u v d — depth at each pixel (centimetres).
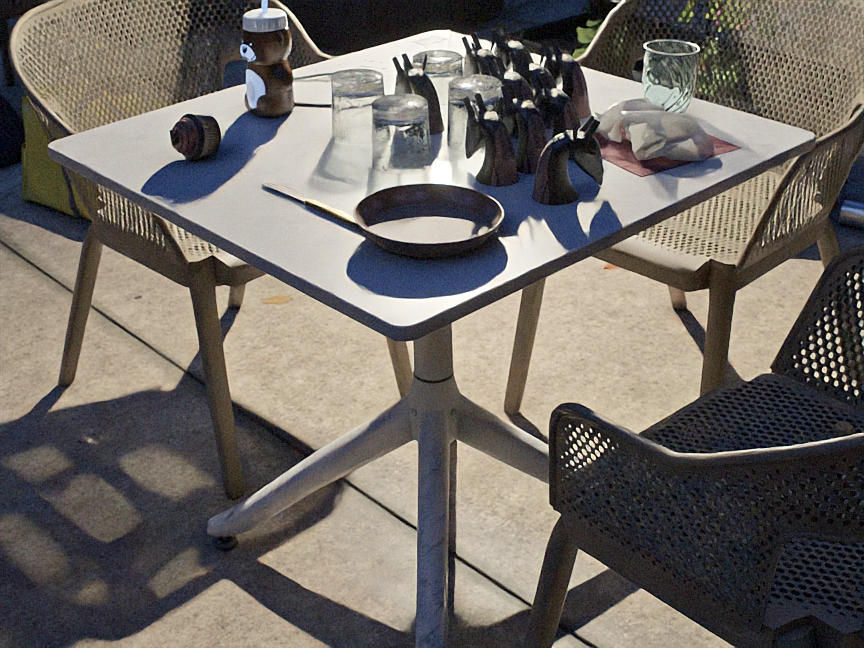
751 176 163.9
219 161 169.3
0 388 259.3
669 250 208.3
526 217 150.2
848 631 126.3
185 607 198.1
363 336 275.7
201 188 160.9
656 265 208.1
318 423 245.2
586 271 301.4
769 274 297.9
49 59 226.0
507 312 284.0
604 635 190.5
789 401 168.2
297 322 282.1
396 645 189.7
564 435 134.3
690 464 117.0
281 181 162.2
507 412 246.5
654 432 160.4
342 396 253.9
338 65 207.1
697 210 229.6
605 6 358.2
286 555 209.5
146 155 172.3
